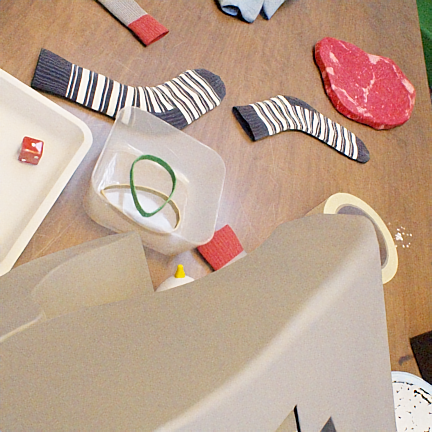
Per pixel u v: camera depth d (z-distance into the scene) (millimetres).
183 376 66
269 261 97
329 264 91
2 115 390
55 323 88
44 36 462
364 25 946
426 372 517
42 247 357
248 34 679
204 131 524
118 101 459
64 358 76
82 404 64
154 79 520
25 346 82
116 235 163
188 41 590
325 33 826
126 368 70
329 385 82
